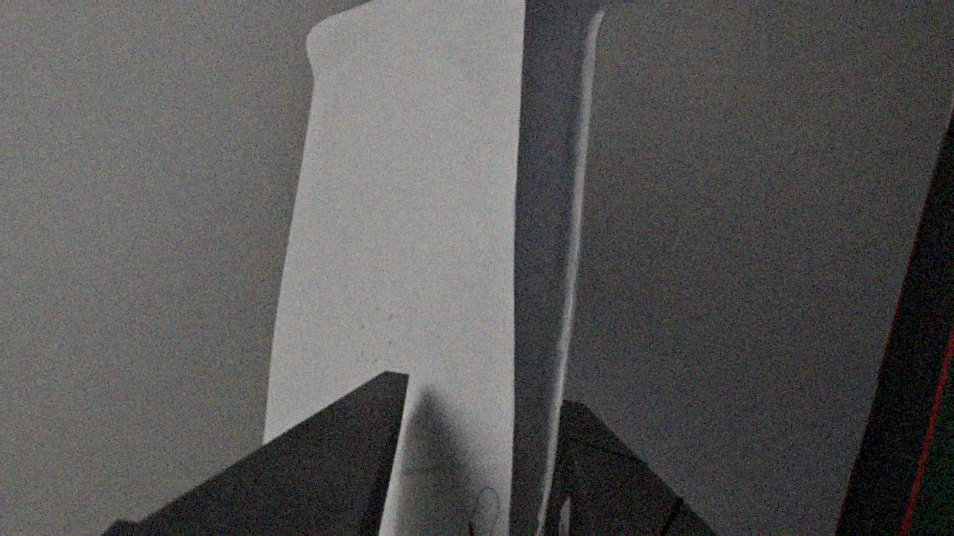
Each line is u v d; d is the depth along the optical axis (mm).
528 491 148
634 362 371
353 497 104
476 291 161
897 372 461
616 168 356
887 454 450
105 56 249
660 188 371
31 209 242
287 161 281
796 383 432
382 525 160
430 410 160
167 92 259
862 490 456
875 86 446
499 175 167
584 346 355
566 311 166
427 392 163
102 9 247
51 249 245
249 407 281
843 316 448
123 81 252
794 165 417
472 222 168
